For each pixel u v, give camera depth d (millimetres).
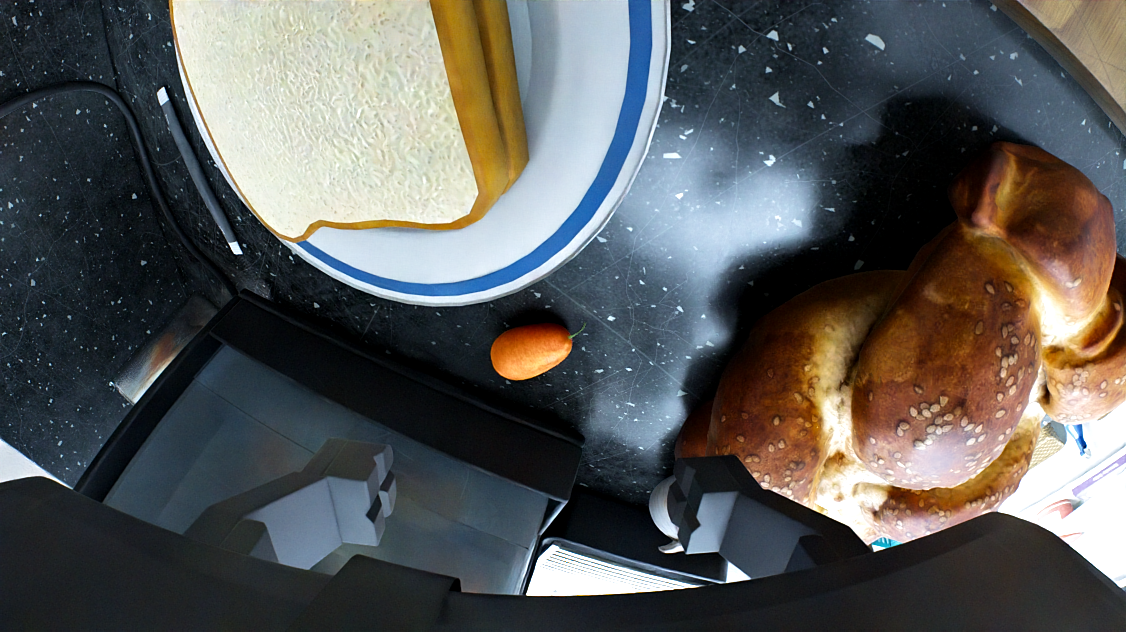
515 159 115
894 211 114
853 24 84
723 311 161
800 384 120
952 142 93
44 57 93
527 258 144
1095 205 52
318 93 92
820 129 106
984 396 73
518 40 107
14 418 123
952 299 78
